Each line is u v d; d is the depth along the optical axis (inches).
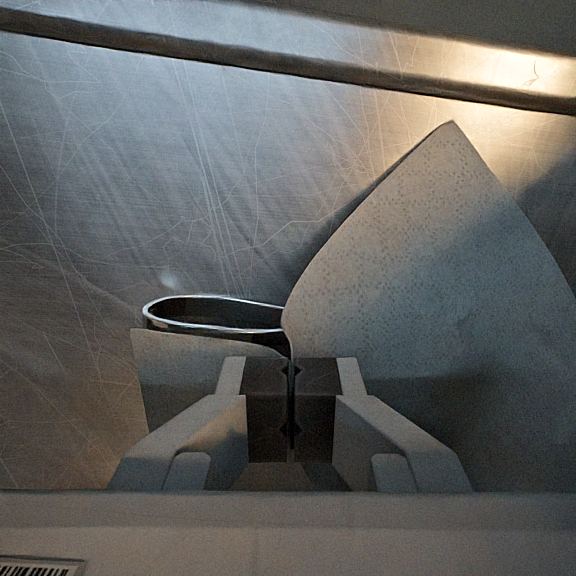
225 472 3.12
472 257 5.20
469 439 6.28
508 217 5.29
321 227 5.18
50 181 4.70
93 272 5.05
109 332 5.30
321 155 4.92
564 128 5.11
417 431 2.74
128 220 4.91
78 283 5.08
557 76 4.70
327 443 3.37
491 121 5.00
